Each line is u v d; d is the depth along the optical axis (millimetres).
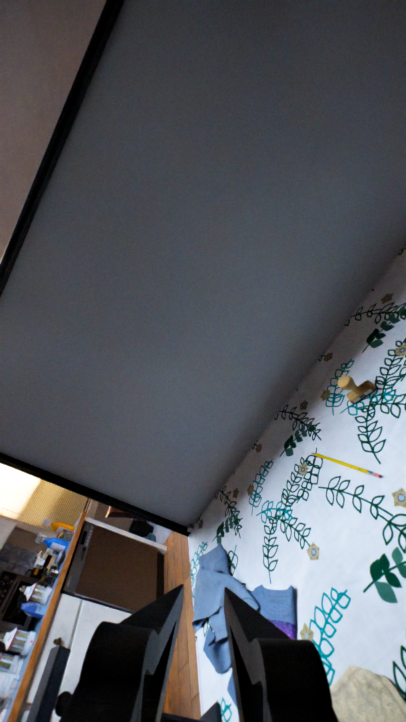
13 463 820
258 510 727
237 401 841
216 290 732
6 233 2049
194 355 783
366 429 567
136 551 2526
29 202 620
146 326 746
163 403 822
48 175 615
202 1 553
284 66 596
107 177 632
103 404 807
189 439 869
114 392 798
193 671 1679
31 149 1831
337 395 683
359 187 684
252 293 743
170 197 655
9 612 2060
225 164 644
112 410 815
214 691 576
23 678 1474
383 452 513
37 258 672
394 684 353
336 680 407
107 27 538
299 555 559
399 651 364
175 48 572
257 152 642
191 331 761
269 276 733
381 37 595
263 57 588
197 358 787
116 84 582
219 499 914
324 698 82
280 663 87
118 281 704
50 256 673
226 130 623
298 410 785
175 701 1686
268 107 617
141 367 781
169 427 849
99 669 86
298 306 765
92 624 1868
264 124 626
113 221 661
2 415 790
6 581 1954
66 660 493
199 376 805
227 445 888
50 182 626
